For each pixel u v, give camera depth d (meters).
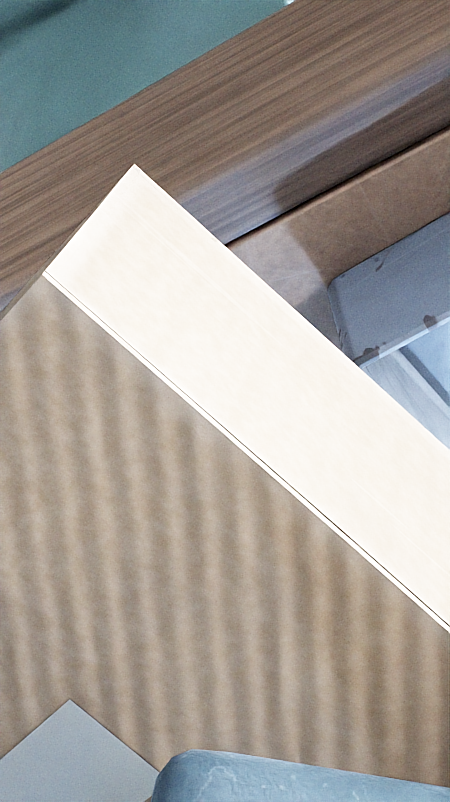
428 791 0.080
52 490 0.204
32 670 0.219
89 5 0.416
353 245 0.313
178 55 0.372
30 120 0.395
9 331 0.193
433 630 0.202
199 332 0.210
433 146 0.295
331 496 0.204
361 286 0.311
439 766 0.212
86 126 0.330
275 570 0.202
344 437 0.220
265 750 0.217
